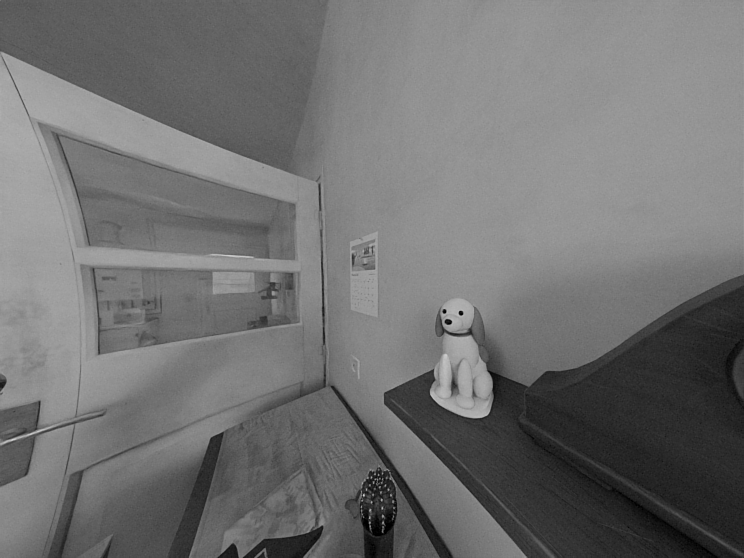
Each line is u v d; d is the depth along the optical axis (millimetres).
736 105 200
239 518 501
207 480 590
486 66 343
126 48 1070
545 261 275
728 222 197
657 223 216
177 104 1280
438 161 416
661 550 148
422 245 460
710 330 136
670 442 149
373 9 596
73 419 650
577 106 259
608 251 236
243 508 516
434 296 435
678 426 147
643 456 157
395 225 541
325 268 1037
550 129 275
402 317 530
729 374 132
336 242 912
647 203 220
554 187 269
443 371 250
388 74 549
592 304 245
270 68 1031
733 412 136
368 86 631
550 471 178
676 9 225
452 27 396
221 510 521
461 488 406
